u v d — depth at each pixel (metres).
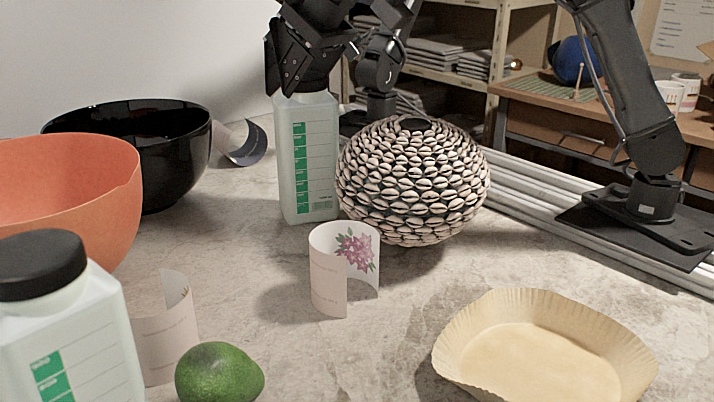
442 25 2.702
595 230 0.767
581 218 0.798
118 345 0.392
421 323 0.642
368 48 1.088
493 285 0.711
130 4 1.051
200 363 0.473
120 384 0.404
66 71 1.017
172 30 1.122
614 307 0.671
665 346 0.609
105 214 0.591
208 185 0.978
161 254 0.773
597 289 0.704
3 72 0.951
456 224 0.694
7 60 0.949
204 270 0.738
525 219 0.860
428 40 2.435
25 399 0.352
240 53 1.244
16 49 0.952
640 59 0.674
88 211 0.570
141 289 0.699
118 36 1.056
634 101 0.697
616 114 0.742
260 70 1.294
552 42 2.246
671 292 0.699
